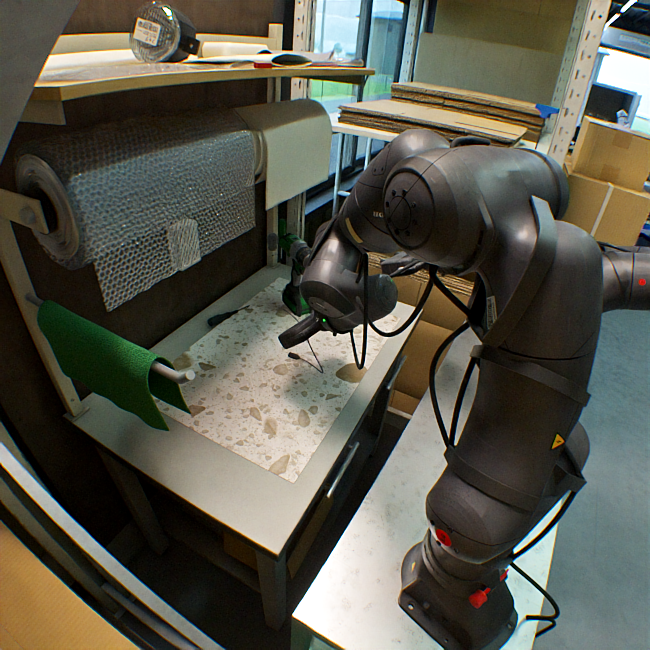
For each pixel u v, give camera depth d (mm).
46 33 85
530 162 360
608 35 8470
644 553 1428
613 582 1336
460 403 443
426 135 423
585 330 318
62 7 79
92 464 1007
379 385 1034
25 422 779
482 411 396
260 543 681
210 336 1133
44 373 794
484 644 545
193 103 916
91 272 830
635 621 1206
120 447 809
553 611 1258
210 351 1081
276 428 892
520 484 365
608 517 1573
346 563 666
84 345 596
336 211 1862
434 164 318
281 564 844
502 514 364
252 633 1171
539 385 341
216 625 1178
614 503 1631
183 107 894
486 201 319
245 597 1263
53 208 508
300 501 755
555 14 1851
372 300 708
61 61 518
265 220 1408
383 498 776
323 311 745
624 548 1451
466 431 420
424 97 1626
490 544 361
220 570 1328
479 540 363
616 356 2546
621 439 1946
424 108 1510
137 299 984
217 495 748
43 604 554
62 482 922
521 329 333
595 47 817
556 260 304
